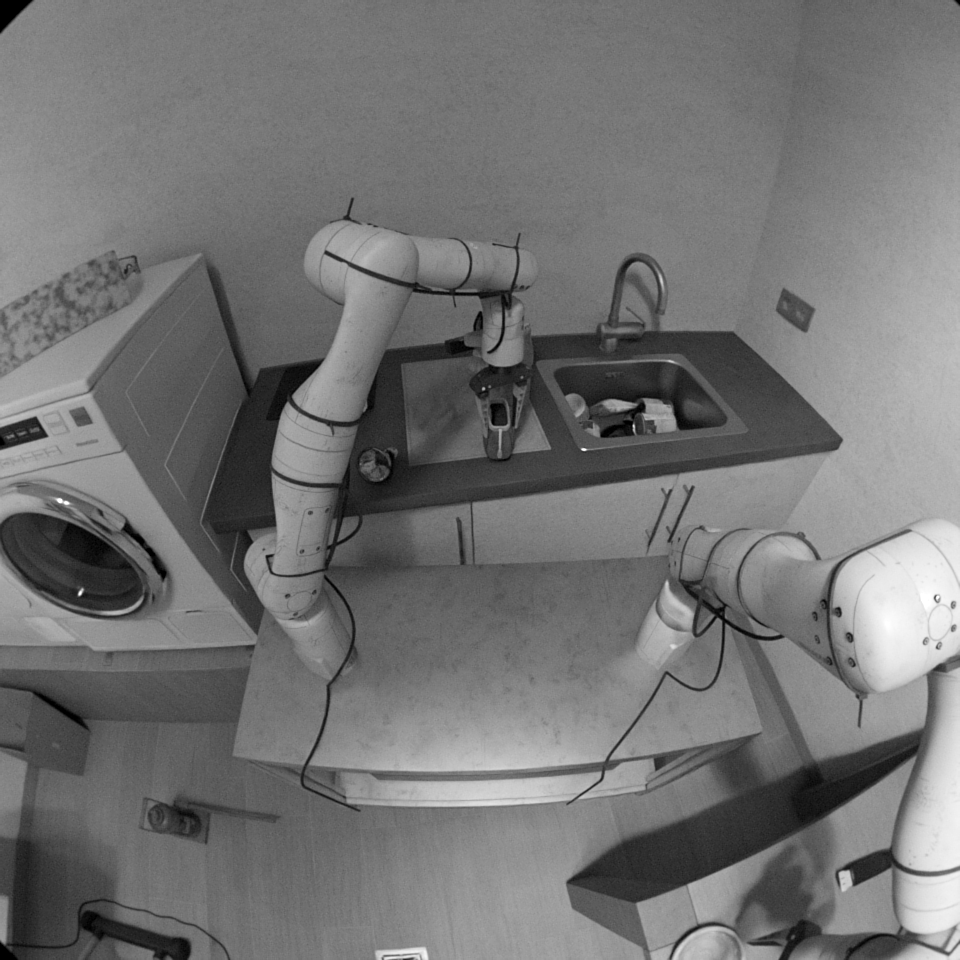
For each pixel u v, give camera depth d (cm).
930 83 48.1
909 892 15.2
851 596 20.5
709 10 72.0
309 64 73.4
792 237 110.4
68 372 53.3
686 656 81.3
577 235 117.8
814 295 108.5
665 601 69.4
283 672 78.1
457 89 84.9
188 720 132.7
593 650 83.0
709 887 51.9
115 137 69.8
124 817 105.1
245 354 123.1
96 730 125.2
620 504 110.1
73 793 105.6
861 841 52.0
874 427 96.6
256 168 88.0
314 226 102.6
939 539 19.1
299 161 89.8
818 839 54.2
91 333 63.2
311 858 108.1
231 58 66.9
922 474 82.9
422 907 100.3
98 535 66.8
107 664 102.0
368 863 108.9
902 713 87.0
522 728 72.7
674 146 101.1
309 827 115.1
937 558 18.4
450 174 100.3
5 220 69.8
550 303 132.2
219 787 120.1
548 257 121.5
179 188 85.2
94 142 68.2
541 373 124.0
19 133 56.4
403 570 95.4
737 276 133.7
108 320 66.6
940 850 14.5
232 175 87.4
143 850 98.7
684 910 49.8
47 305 57.4
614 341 131.3
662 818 118.5
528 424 108.1
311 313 119.5
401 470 97.0
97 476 63.3
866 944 19.0
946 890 13.1
